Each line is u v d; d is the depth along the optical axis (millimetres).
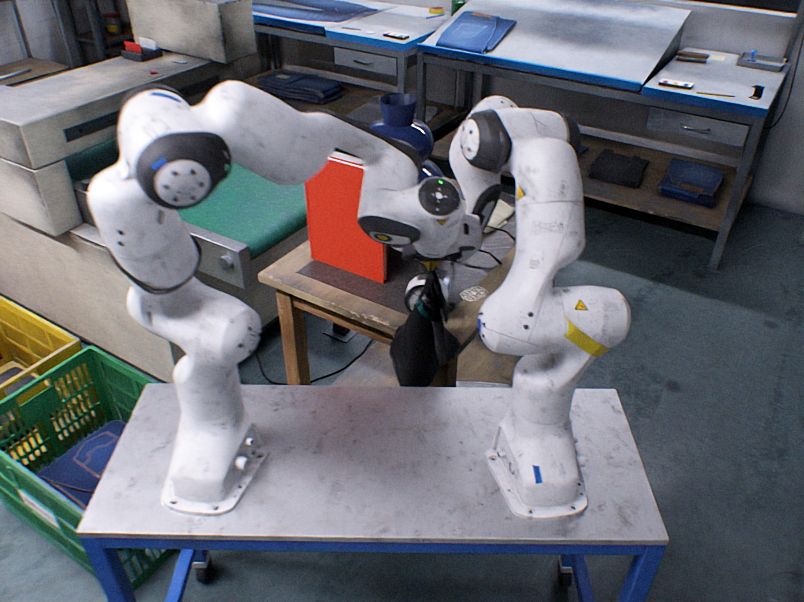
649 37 3265
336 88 4553
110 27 5502
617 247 3366
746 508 2069
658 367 2615
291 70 5136
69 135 2068
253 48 2510
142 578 1838
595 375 2573
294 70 5120
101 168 2314
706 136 2920
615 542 1162
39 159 2012
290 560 1910
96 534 1161
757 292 3048
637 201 3348
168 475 1251
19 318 2341
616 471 1281
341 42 3714
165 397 1436
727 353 2688
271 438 1343
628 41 3262
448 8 4201
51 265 2374
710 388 2518
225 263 1868
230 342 1045
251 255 1912
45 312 2608
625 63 3125
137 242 925
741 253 3330
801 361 2651
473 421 1387
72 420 2158
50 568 1878
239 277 1889
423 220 1100
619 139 4021
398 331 1583
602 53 3212
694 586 1853
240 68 2593
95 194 893
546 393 1147
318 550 1184
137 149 840
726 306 2955
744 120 2806
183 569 1657
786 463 2219
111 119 2173
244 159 928
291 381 1996
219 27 2349
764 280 3131
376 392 1455
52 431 2103
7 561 1894
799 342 2750
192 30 2427
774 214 3676
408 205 1096
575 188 1071
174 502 1208
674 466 2206
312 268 1798
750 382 2547
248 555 1922
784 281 3125
